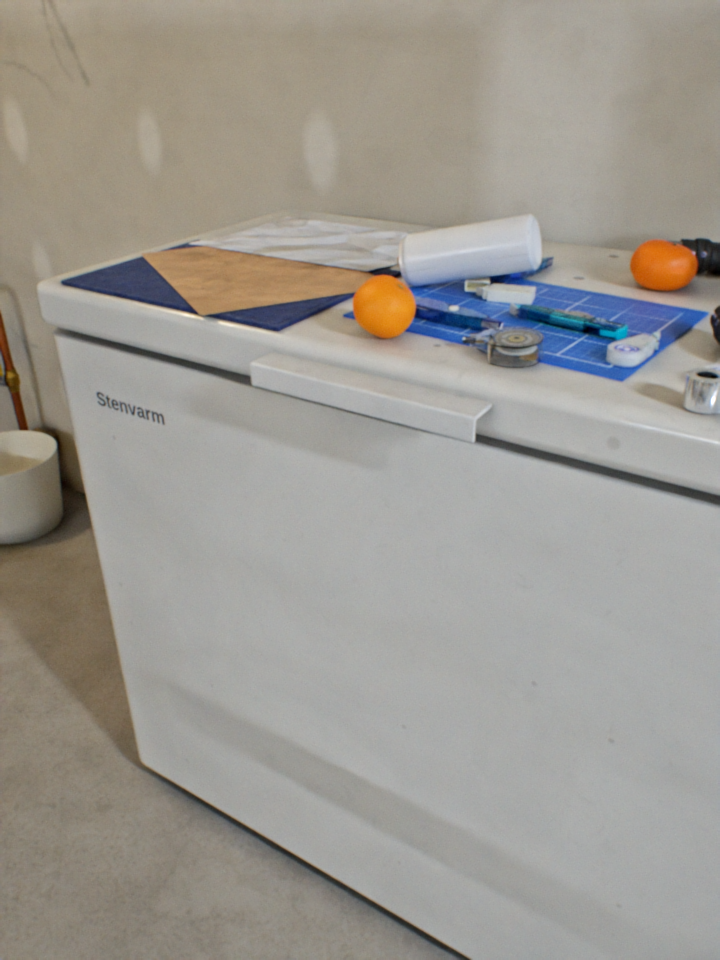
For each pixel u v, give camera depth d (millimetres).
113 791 1392
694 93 1071
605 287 938
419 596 864
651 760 785
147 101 1575
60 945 1162
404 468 803
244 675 1107
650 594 710
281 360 808
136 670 1264
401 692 944
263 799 1215
